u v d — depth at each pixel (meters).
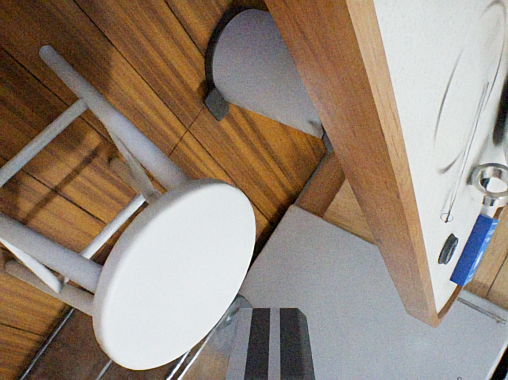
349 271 1.577
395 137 0.244
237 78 1.160
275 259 1.682
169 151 1.235
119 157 1.115
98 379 1.054
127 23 0.988
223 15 1.193
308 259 1.642
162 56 1.096
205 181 0.663
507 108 0.497
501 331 1.346
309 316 1.559
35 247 0.647
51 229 1.040
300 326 0.103
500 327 1.351
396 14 0.211
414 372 1.382
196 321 0.761
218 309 0.798
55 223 1.043
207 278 0.740
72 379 1.077
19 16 0.808
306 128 1.121
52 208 1.022
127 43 1.009
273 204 1.748
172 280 0.674
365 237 1.648
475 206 0.570
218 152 1.391
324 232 1.663
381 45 0.193
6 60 0.821
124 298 0.605
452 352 1.369
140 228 0.590
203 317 0.773
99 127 1.038
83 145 1.023
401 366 1.402
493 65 0.384
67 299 0.852
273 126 1.556
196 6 1.114
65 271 0.631
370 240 1.637
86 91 0.792
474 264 0.626
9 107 0.860
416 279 0.448
